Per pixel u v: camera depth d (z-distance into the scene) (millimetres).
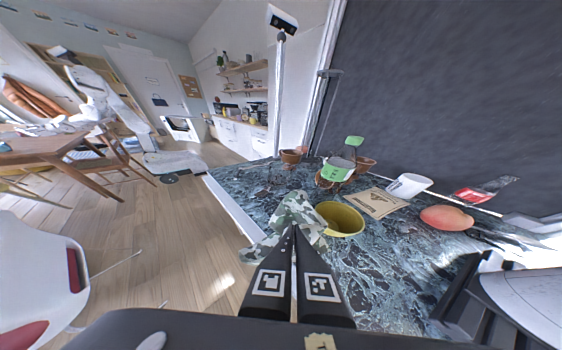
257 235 264
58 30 2078
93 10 2004
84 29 2188
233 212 315
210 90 3211
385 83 418
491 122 318
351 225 265
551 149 284
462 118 344
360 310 172
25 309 295
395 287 199
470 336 137
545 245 278
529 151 301
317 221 150
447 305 174
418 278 212
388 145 489
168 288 717
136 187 1491
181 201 1339
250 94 2086
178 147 2845
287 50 751
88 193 1345
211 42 2207
